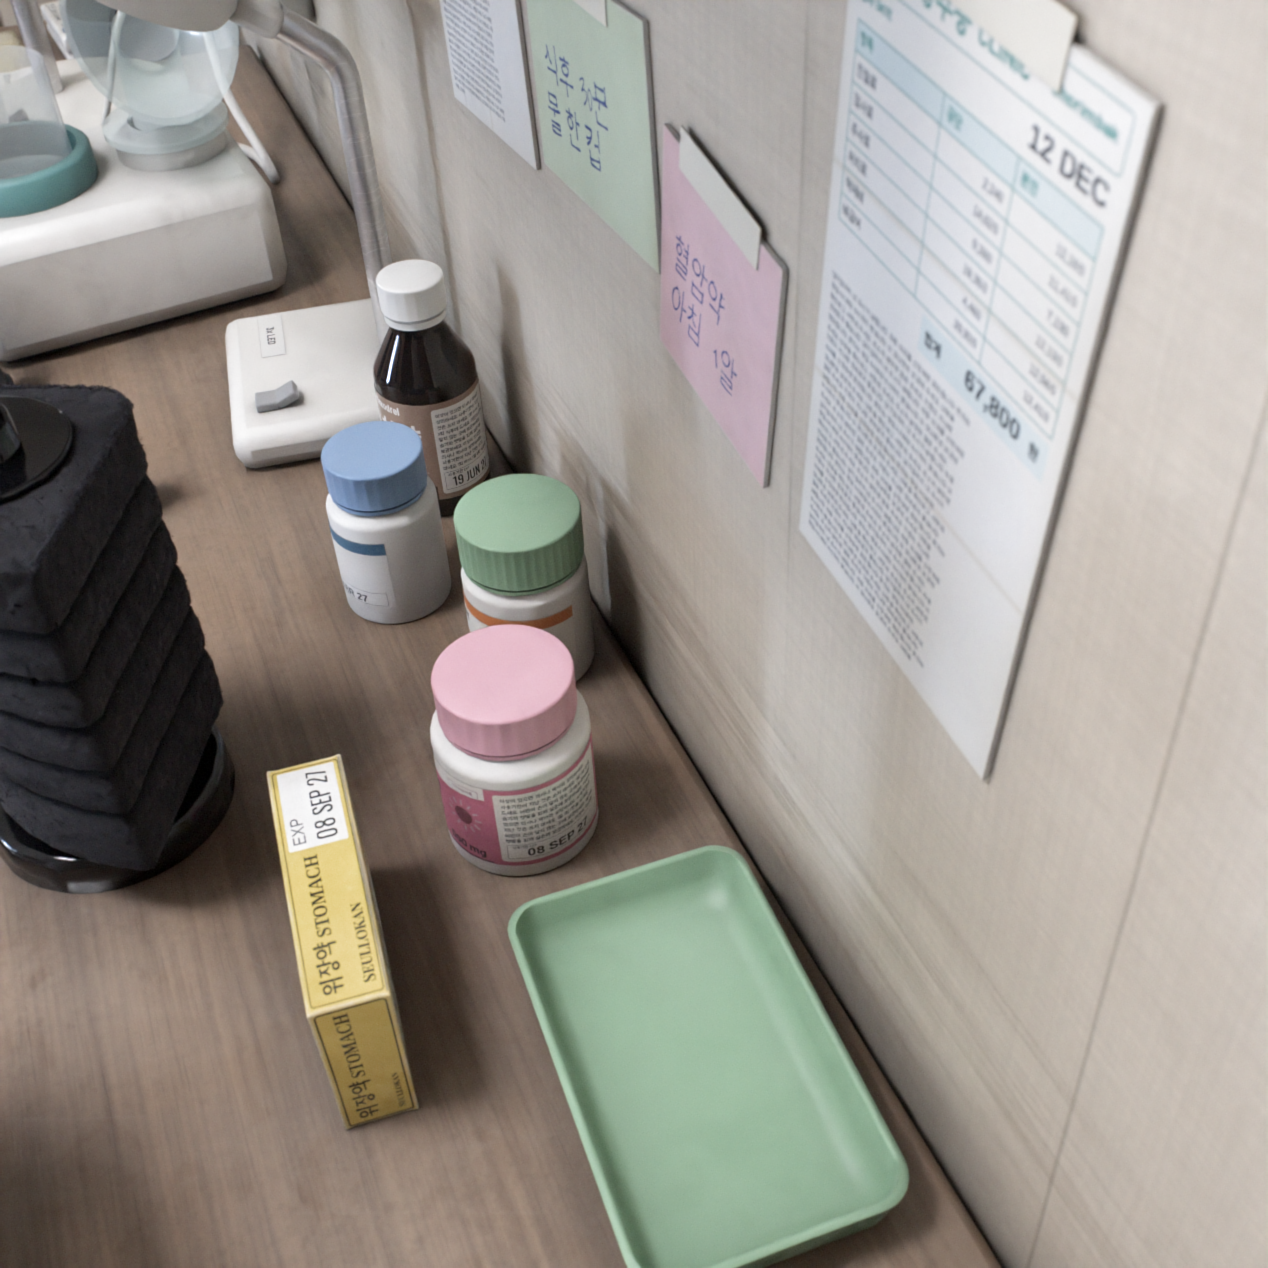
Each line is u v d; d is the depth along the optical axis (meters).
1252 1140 0.298
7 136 0.835
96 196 0.803
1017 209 0.275
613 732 0.591
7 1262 0.444
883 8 0.298
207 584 0.671
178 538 0.697
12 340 0.801
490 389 0.744
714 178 0.400
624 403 0.542
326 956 0.443
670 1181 0.448
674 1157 0.453
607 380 0.554
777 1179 0.446
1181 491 0.258
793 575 0.437
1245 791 0.266
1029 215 0.273
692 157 0.410
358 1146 0.465
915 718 0.387
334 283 0.868
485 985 0.507
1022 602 0.315
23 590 0.432
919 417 0.333
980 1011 0.403
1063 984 0.353
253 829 0.563
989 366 0.300
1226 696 0.263
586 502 0.634
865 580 0.386
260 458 0.726
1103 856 0.319
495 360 0.715
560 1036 0.480
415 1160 0.461
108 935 0.530
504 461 0.732
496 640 0.521
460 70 0.612
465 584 0.587
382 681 0.619
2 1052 0.497
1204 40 0.223
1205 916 0.290
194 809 0.551
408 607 0.639
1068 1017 0.356
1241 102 0.219
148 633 0.509
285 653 0.635
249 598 0.663
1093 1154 0.365
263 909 0.535
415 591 0.636
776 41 0.350
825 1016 0.468
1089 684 0.304
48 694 0.462
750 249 0.392
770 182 0.375
